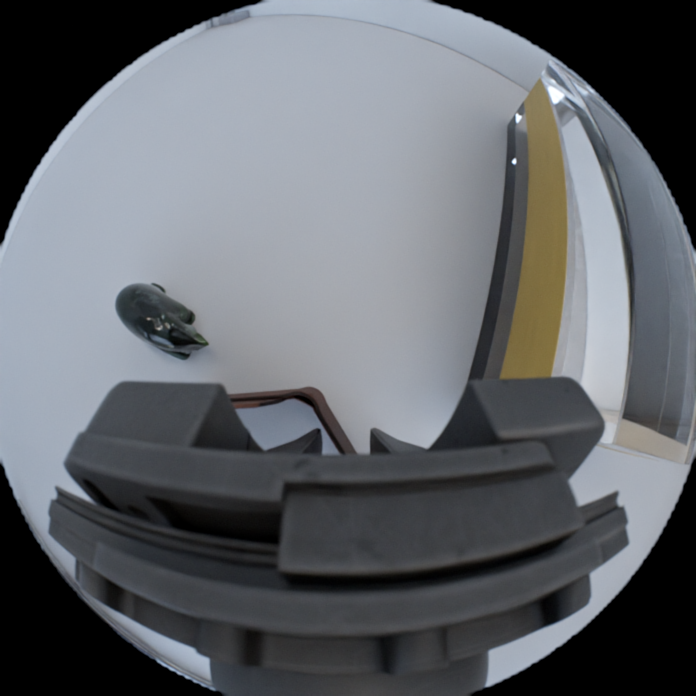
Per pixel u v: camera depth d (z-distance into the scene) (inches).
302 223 7.43
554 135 4.55
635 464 7.27
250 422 7.07
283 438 7.07
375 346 7.27
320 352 7.23
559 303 4.15
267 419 7.09
